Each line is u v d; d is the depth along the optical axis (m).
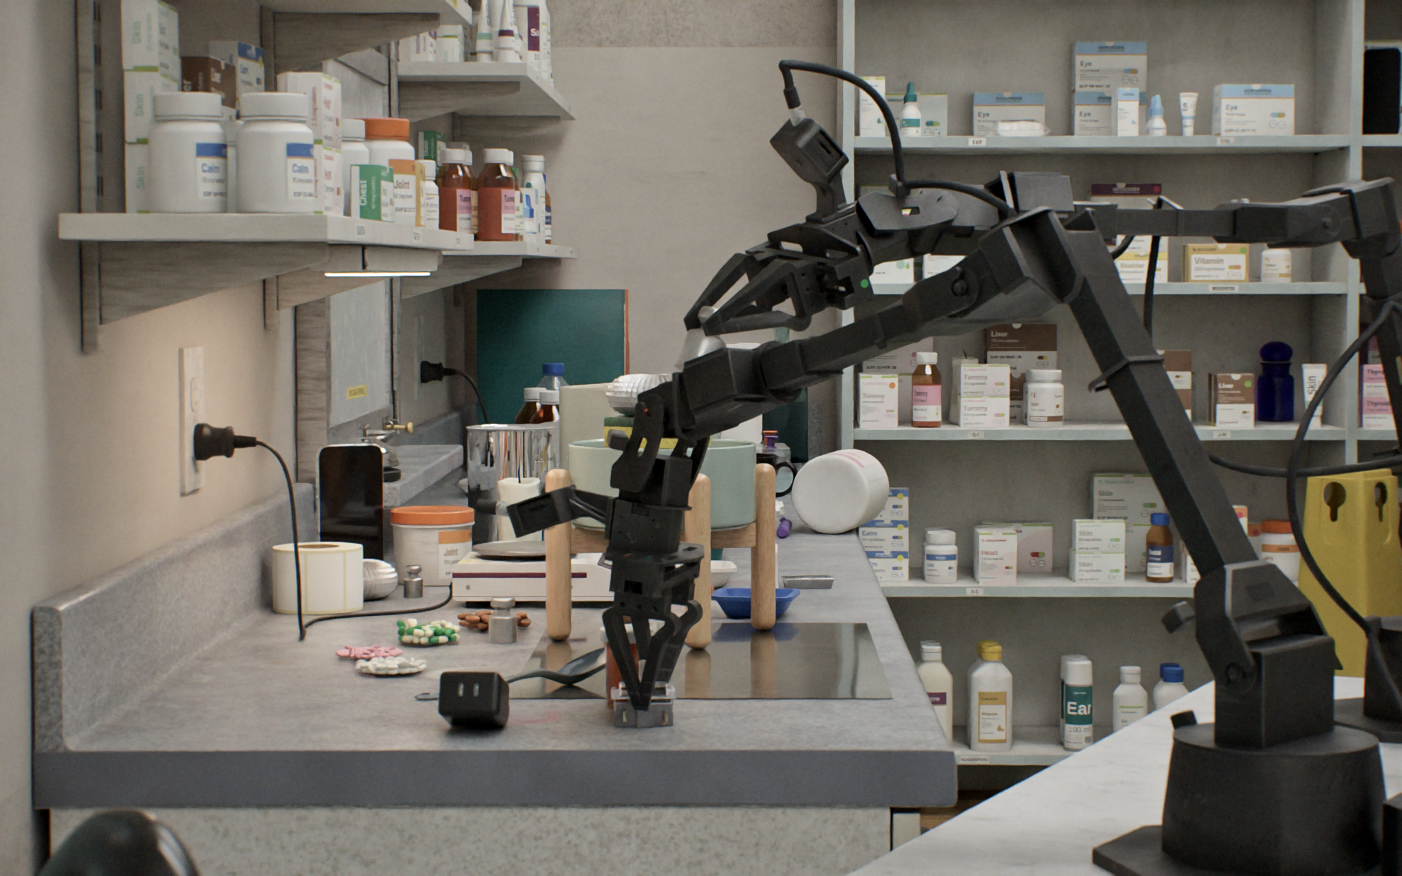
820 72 2.052
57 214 1.976
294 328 3.009
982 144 4.501
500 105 4.357
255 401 2.770
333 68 3.156
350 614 2.627
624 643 1.971
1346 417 4.523
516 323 4.515
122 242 2.046
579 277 4.827
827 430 4.842
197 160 1.930
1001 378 4.589
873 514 3.507
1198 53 4.779
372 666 2.241
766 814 1.907
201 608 2.384
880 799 1.902
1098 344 1.739
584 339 4.515
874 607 2.702
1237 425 4.577
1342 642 4.270
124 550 2.187
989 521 4.783
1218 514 1.711
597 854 1.909
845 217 2.076
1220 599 1.668
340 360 3.207
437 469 3.371
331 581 2.651
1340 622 4.273
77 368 2.034
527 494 2.843
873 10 4.778
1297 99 4.783
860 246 2.085
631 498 2.004
